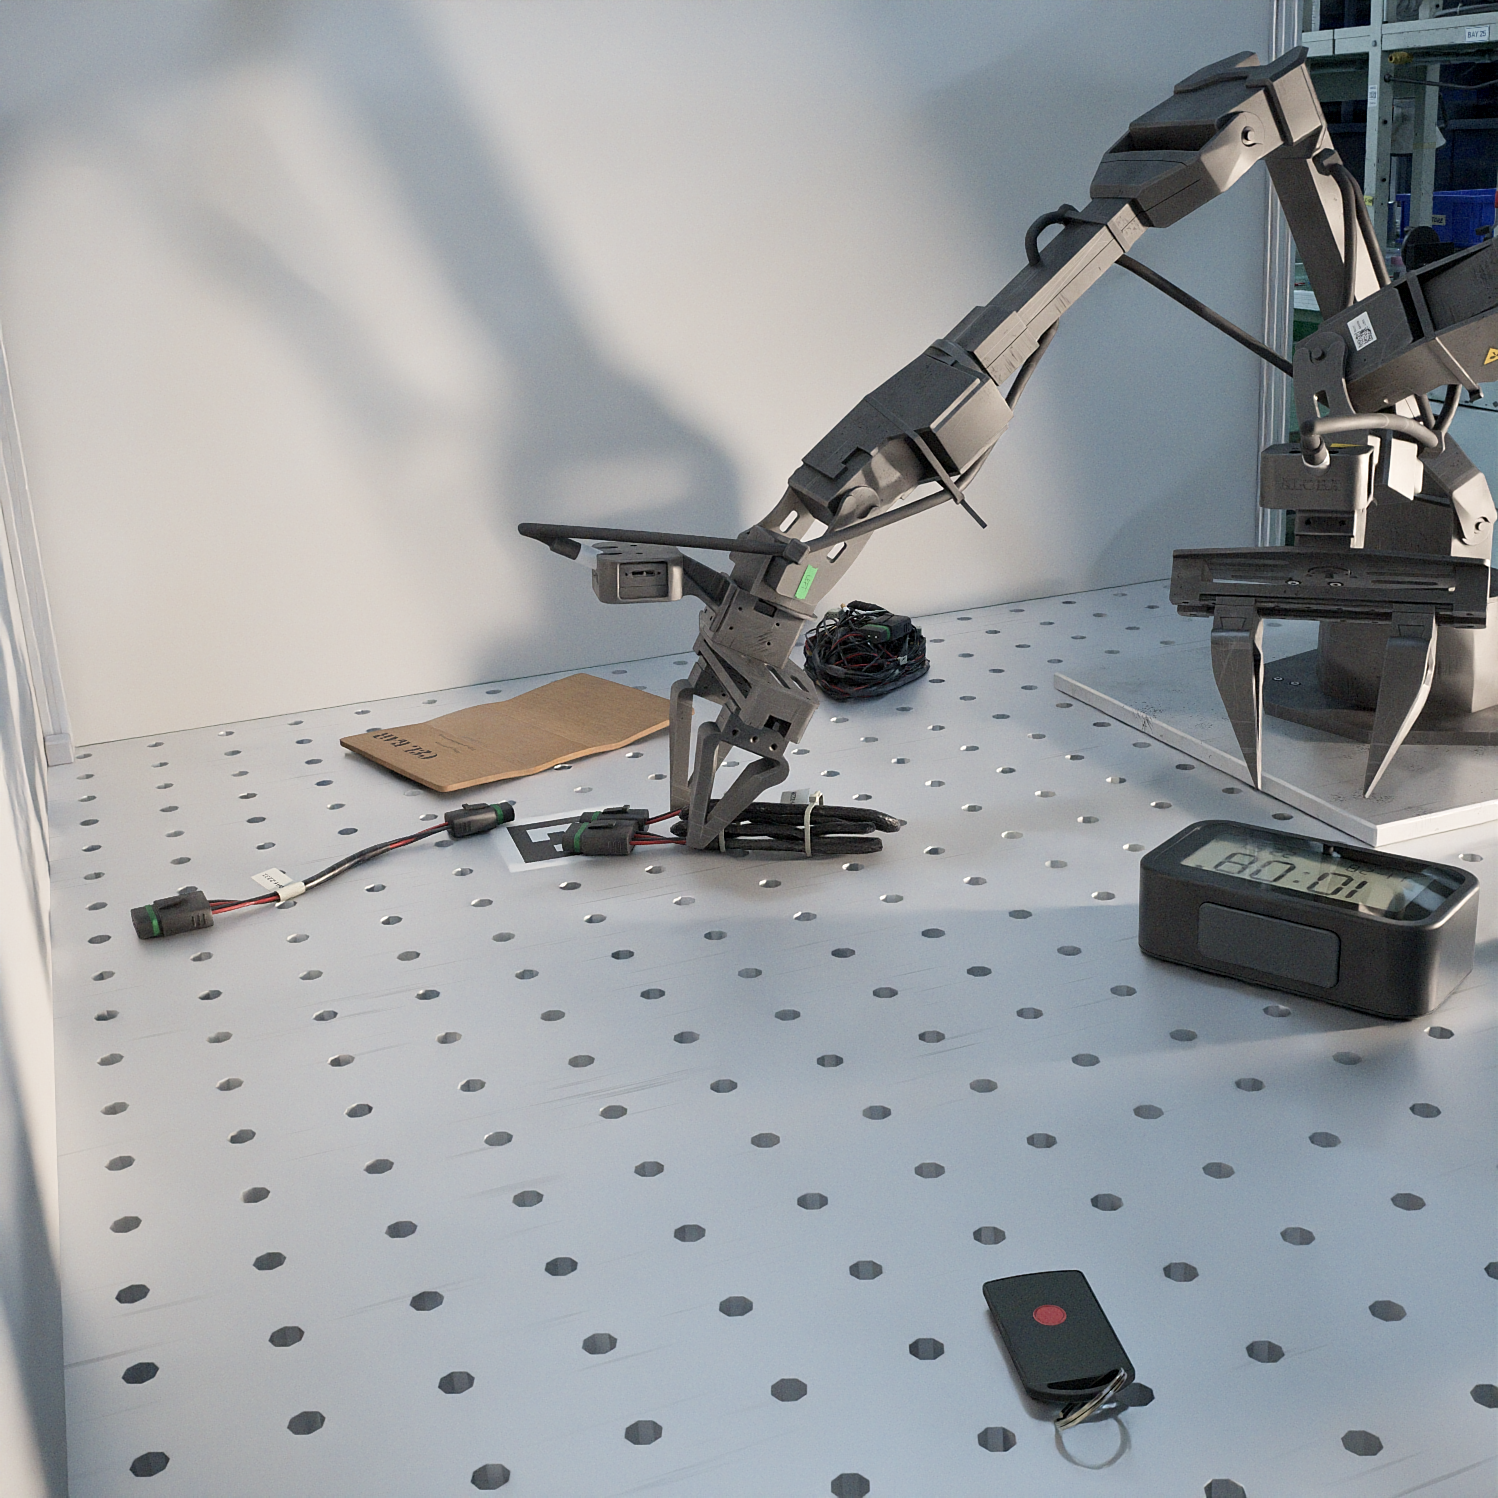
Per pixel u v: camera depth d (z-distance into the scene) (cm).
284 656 135.2
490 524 138.0
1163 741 119.1
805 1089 78.5
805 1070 80.1
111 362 125.1
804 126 138.0
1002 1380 59.3
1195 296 154.4
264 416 129.8
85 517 127.4
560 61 130.1
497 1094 79.5
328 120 125.7
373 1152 75.3
